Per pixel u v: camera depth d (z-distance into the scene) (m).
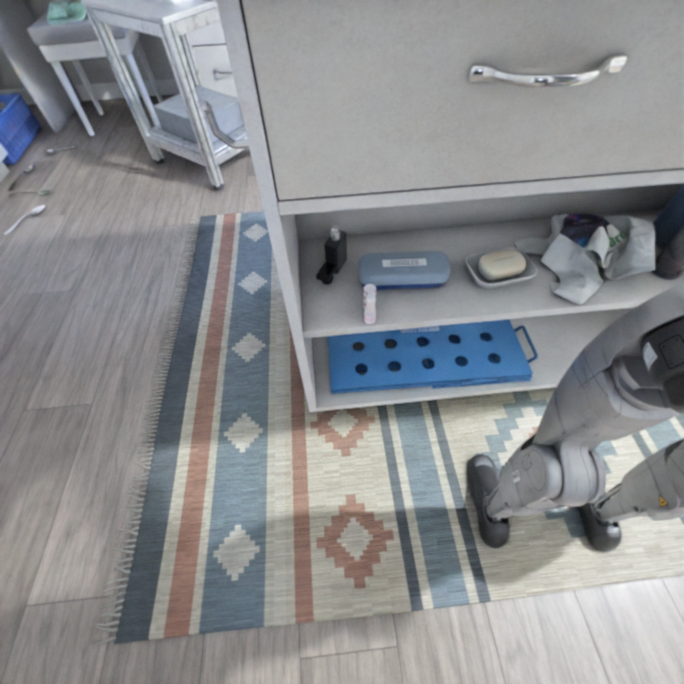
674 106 0.399
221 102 1.627
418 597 0.769
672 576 0.782
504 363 0.940
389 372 0.934
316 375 0.959
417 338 0.997
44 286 1.340
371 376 0.929
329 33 0.319
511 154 0.425
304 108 0.365
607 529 0.783
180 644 0.738
